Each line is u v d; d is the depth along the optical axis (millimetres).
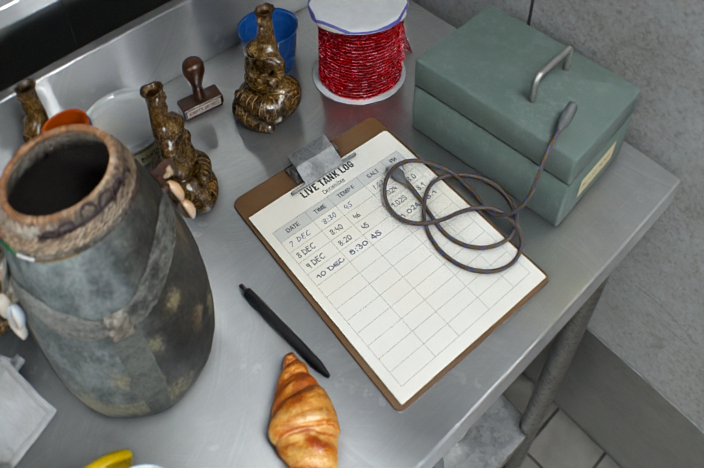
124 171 438
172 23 835
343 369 610
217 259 693
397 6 803
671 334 1118
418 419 578
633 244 731
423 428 572
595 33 948
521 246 683
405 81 874
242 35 874
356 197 737
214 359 618
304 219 718
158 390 532
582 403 1450
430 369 602
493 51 751
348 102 847
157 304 485
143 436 570
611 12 905
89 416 581
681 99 880
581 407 1461
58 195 529
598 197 739
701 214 945
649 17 858
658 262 1066
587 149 648
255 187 752
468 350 616
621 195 741
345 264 679
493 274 668
